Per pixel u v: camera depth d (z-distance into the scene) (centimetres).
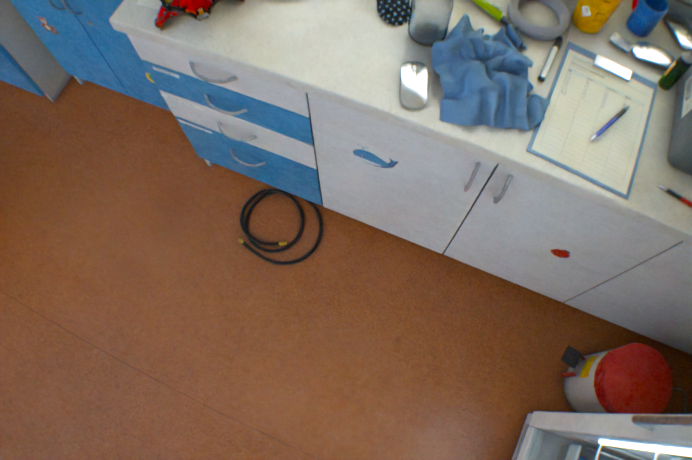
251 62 103.9
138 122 198.5
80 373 165.6
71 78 206.9
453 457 156.4
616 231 106.7
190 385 164.7
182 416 161.2
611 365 134.9
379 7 108.1
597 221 106.6
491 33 106.2
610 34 106.7
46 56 188.3
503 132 98.0
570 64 103.1
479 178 112.5
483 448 157.1
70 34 159.7
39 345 168.7
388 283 175.9
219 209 185.5
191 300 174.4
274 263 177.6
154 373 165.9
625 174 94.4
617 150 96.2
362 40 105.6
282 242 179.3
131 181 189.8
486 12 108.3
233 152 162.3
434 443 158.0
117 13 109.7
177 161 192.3
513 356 167.0
